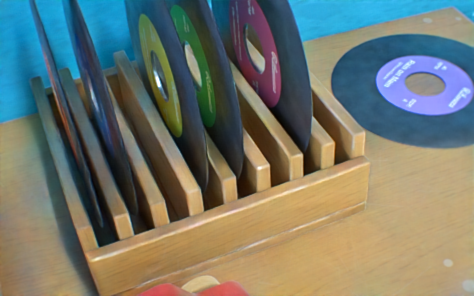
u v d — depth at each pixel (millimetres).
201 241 432
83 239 403
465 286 428
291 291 438
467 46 633
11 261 471
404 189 499
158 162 486
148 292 370
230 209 429
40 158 554
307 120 427
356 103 577
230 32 519
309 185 441
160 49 429
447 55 624
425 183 502
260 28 452
